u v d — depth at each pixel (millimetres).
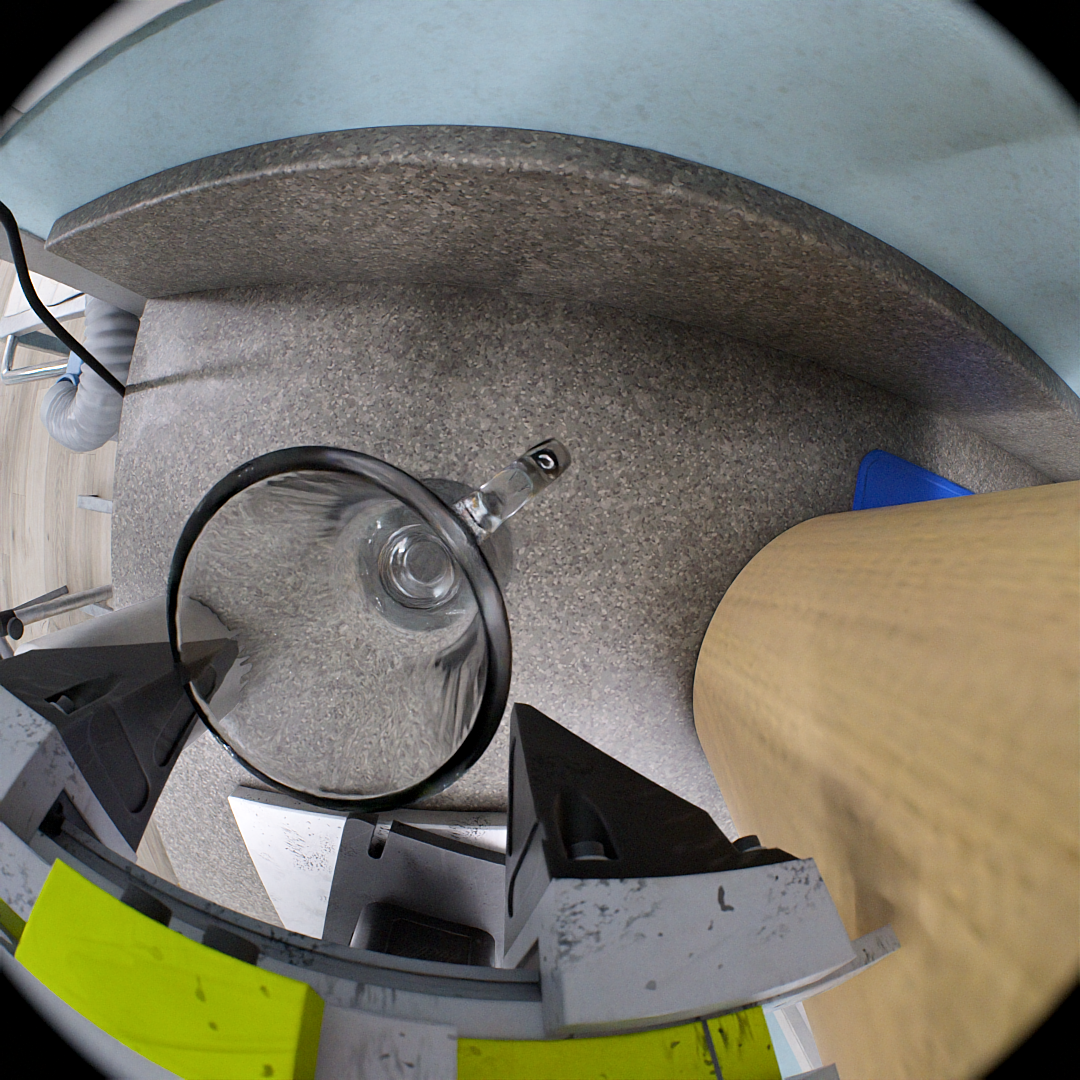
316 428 205
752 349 213
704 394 214
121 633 133
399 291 200
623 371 211
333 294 198
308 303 197
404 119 99
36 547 1022
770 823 114
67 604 617
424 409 207
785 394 216
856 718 92
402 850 204
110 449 1021
